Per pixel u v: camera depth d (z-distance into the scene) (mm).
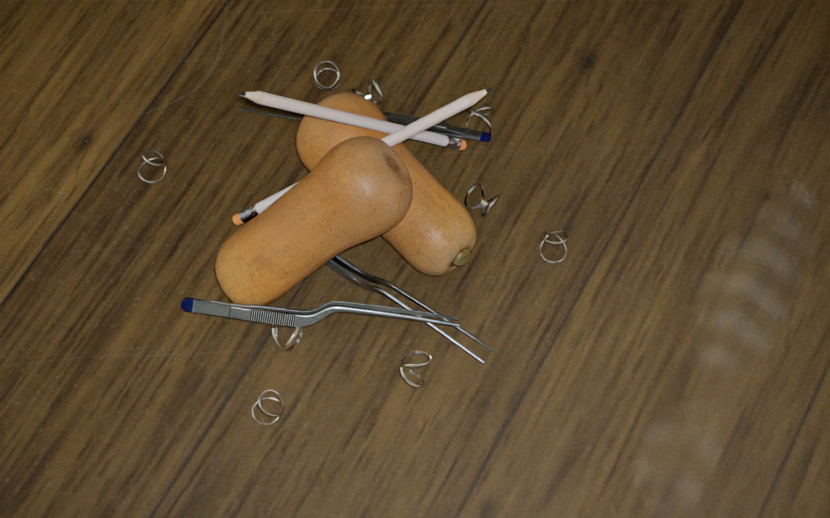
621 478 877
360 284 924
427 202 904
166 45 1007
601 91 998
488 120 966
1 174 960
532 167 970
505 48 1012
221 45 1008
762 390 904
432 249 899
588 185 965
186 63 1001
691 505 871
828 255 946
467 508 867
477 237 947
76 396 893
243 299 893
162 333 913
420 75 1000
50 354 905
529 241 946
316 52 1007
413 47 1010
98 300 922
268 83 995
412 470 877
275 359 907
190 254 937
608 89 999
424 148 975
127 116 982
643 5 1030
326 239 869
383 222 863
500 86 998
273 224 878
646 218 955
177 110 984
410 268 936
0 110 982
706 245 947
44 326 913
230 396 896
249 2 1024
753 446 888
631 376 906
